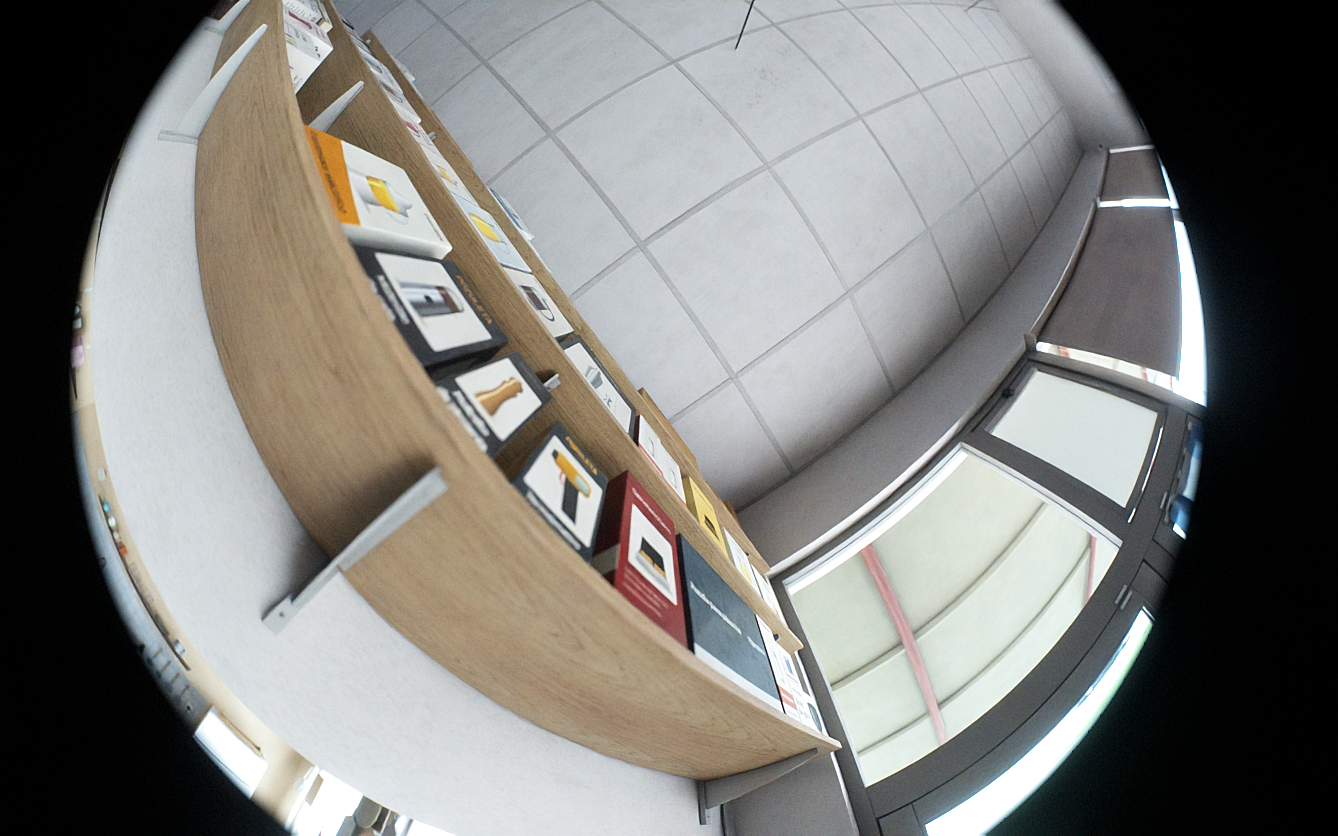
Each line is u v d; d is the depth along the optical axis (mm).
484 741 221
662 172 1094
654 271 1178
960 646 877
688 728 272
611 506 418
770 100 998
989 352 935
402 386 183
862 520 949
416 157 428
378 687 183
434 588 223
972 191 995
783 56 933
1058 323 649
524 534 203
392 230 278
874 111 961
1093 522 236
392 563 220
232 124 116
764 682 369
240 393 192
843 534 961
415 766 135
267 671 90
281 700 81
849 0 768
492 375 315
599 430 525
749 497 1369
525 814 155
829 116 994
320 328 176
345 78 365
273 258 163
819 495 1141
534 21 910
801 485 1261
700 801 308
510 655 239
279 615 138
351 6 708
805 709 412
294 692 100
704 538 566
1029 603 758
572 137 1066
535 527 206
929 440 926
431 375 268
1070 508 336
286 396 189
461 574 216
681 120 1040
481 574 214
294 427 195
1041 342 705
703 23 909
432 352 247
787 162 1061
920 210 1057
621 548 324
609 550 326
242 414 198
